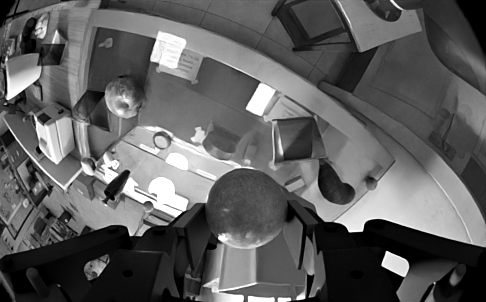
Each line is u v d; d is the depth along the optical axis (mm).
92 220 2899
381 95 628
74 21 206
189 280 1454
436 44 69
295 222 65
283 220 70
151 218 2303
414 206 275
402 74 483
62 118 332
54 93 331
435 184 220
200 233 73
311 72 1086
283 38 970
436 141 283
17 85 152
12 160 938
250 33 971
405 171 350
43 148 299
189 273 1525
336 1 266
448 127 227
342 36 883
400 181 359
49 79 297
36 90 297
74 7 175
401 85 492
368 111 586
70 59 276
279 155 390
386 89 592
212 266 1666
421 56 337
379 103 636
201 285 1684
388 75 584
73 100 354
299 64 1064
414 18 182
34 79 244
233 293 274
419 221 237
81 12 196
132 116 326
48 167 373
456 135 186
